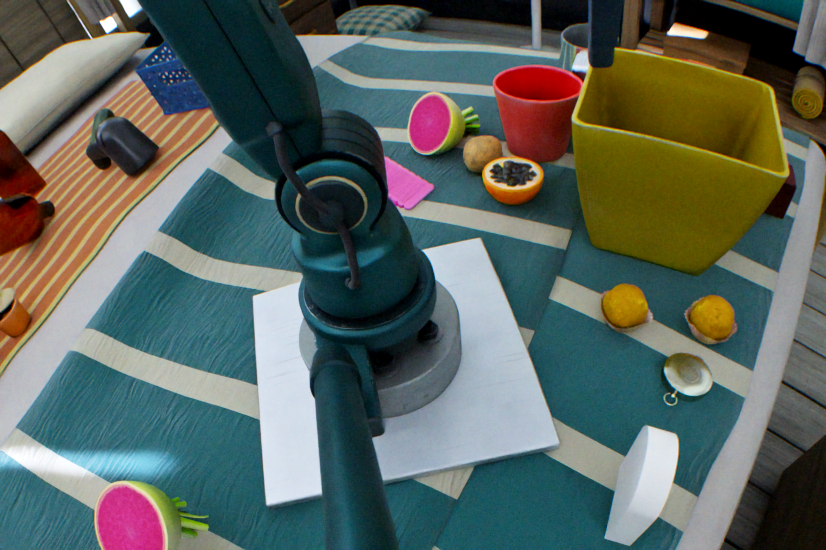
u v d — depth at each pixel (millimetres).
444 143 539
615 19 193
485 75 627
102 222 736
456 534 426
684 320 426
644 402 414
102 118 819
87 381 582
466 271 491
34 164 947
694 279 436
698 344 415
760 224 433
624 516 338
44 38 1047
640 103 400
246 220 624
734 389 394
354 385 273
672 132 407
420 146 571
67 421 577
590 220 434
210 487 502
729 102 343
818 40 343
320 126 255
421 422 450
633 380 423
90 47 916
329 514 188
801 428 853
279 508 475
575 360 445
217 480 503
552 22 1472
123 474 539
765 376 395
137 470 535
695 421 396
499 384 442
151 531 408
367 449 217
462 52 659
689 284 436
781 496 768
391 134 620
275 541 465
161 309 599
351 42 770
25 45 1022
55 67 902
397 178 559
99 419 574
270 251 591
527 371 439
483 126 583
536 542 405
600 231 443
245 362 542
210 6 166
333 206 274
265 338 529
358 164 262
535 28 1303
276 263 581
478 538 420
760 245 426
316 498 463
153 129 820
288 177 254
